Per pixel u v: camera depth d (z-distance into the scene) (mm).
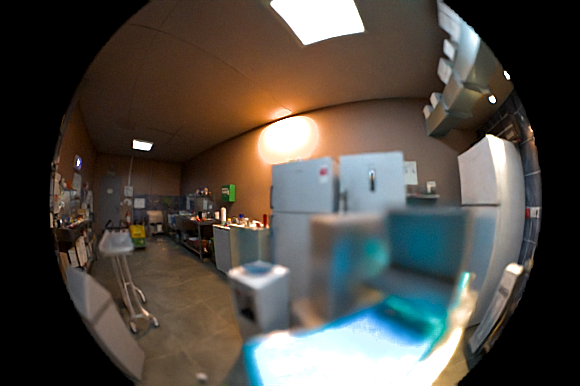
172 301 1171
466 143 1063
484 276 401
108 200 2252
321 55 1114
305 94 1863
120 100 818
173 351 482
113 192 2448
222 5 348
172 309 1031
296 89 1752
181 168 5019
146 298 974
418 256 386
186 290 1517
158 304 994
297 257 1540
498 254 326
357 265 604
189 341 691
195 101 1705
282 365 265
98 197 1842
